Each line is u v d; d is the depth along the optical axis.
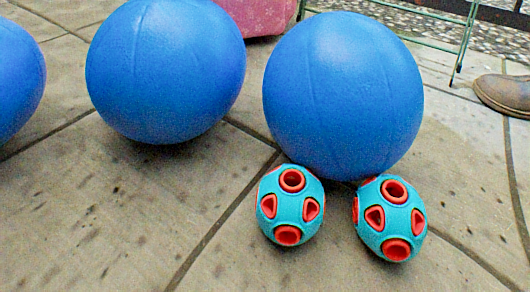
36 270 0.346
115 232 0.362
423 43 0.673
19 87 0.394
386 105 0.343
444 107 0.597
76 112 0.523
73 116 0.514
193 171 0.437
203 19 0.418
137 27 0.385
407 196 0.344
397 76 0.359
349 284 0.328
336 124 0.338
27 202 0.397
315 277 0.330
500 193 0.436
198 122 0.406
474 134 0.535
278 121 0.376
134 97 0.367
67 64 0.640
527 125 0.564
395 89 0.352
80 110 0.528
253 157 0.466
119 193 0.400
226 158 0.461
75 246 0.355
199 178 0.427
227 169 0.444
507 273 0.361
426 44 0.670
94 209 0.383
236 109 0.555
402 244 0.317
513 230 0.397
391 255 0.327
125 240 0.355
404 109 0.353
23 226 0.377
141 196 0.398
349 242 0.362
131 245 0.351
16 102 0.393
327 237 0.366
